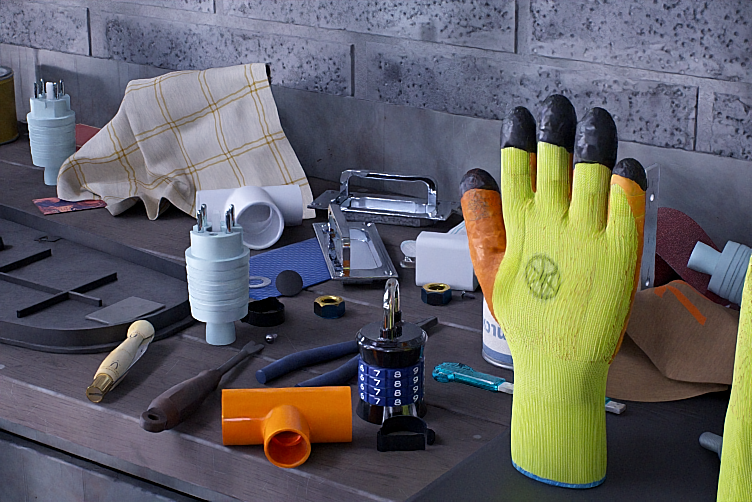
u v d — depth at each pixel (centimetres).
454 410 122.0
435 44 168.9
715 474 110.6
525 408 109.1
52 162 177.3
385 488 109.7
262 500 115.0
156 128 172.6
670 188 156.3
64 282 147.5
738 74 150.0
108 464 130.4
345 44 175.3
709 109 153.0
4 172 184.5
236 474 115.8
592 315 104.1
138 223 166.1
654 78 155.4
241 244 133.1
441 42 168.0
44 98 177.9
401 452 115.0
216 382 124.3
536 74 162.7
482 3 163.9
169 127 172.4
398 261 154.4
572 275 104.1
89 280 148.0
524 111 105.6
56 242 158.6
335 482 110.6
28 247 157.1
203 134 170.7
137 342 130.2
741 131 151.5
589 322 104.4
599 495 107.8
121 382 127.0
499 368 129.5
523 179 106.3
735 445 97.9
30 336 133.3
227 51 185.2
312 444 116.3
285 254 155.6
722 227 154.2
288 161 168.4
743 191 151.9
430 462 113.4
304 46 178.5
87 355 132.3
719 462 112.4
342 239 147.3
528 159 105.9
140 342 130.7
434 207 166.7
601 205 102.7
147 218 167.7
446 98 169.8
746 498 98.0
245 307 133.6
